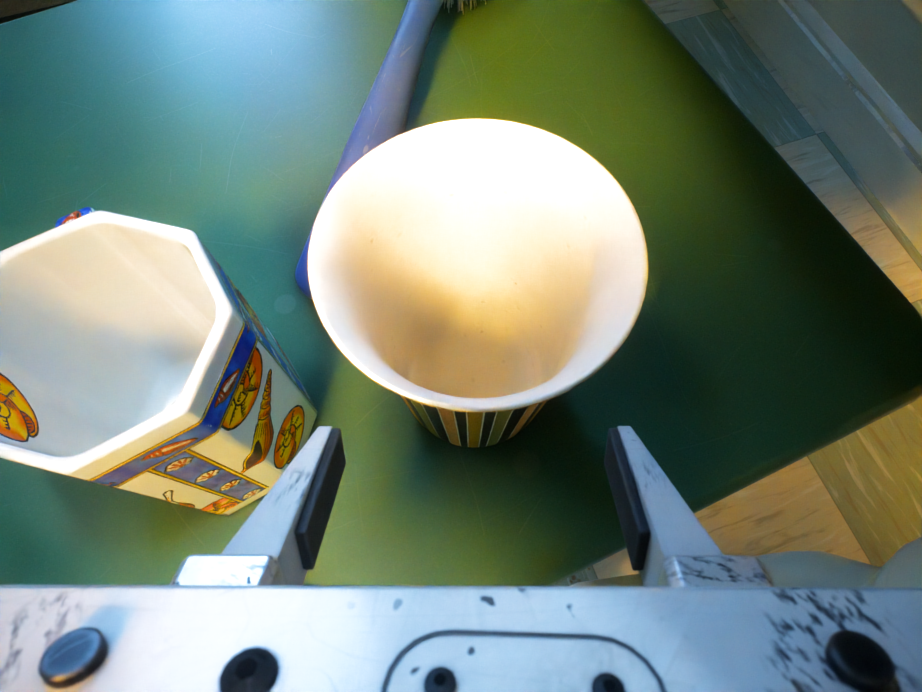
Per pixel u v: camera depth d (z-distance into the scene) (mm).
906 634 63
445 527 227
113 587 70
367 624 65
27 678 60
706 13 1004
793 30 897
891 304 268
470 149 174
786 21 904
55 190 287
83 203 284
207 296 197
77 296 181
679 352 257
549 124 308
